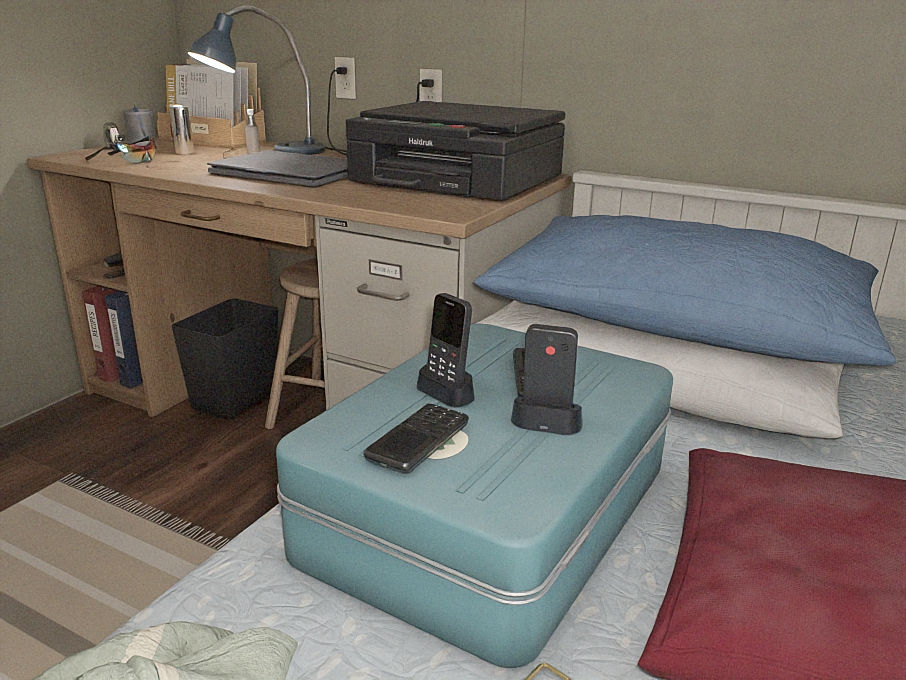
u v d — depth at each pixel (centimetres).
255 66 229.2
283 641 65.2
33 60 206.2
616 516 90.4
